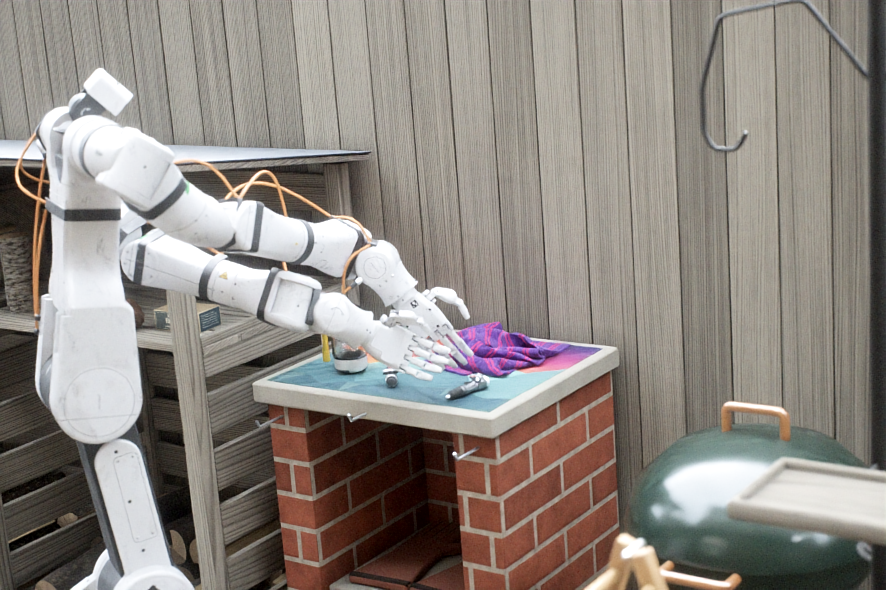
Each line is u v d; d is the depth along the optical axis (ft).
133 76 12.763
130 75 12.780
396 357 9.530
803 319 9.845
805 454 8.601
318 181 11.671
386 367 10.350
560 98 10.475
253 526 10.982
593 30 10.208
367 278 9.546
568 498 10.272
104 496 9.081
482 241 11.140
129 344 8.850
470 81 10.864
